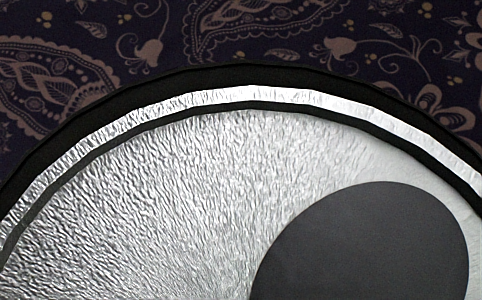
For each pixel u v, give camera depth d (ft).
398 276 0.360
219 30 1.781
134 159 0.374
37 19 1.807
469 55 1.736
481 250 0.359
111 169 0.374
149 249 0.370
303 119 0.370
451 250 0.359
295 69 0.415
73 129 0.411
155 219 0.371
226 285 0.366
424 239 0.360
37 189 0.363
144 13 1.804
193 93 0.361
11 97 1.737
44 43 1.784
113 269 0.370
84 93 1.734
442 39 1.753
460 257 0.359
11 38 1.792
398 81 1.719
